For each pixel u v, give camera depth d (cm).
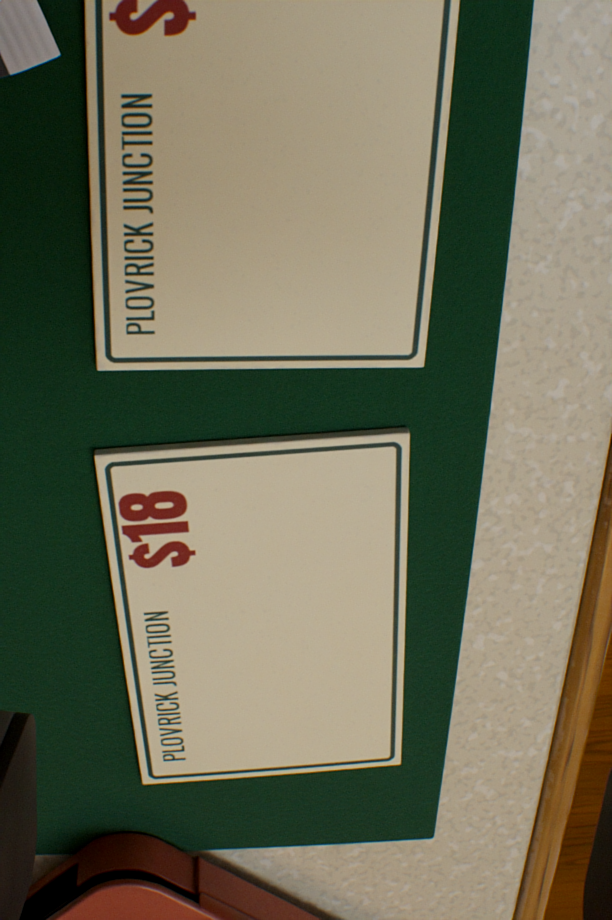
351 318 22.5
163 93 20.1
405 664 27.5
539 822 31.3
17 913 14.1
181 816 29.6
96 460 23.8
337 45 19.8
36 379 23.0
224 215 21.3
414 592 26.4
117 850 29.3
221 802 29.5
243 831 30.1
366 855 31.4
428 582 26.2
